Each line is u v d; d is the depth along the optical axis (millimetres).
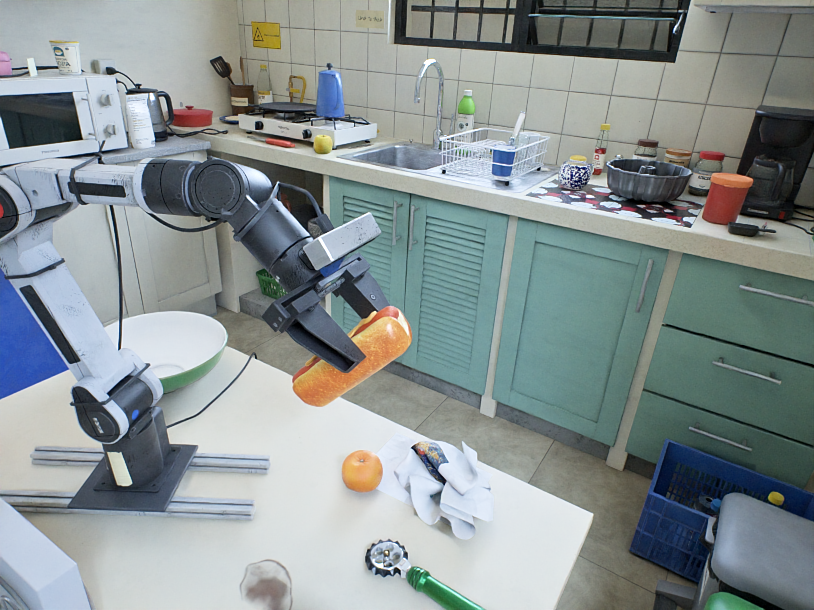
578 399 1913
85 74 2027
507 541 747
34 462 829
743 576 1131
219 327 1069
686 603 1465
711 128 1894
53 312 654
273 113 2617
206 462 826
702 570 1521
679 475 1842
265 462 829
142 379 752
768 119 1573
